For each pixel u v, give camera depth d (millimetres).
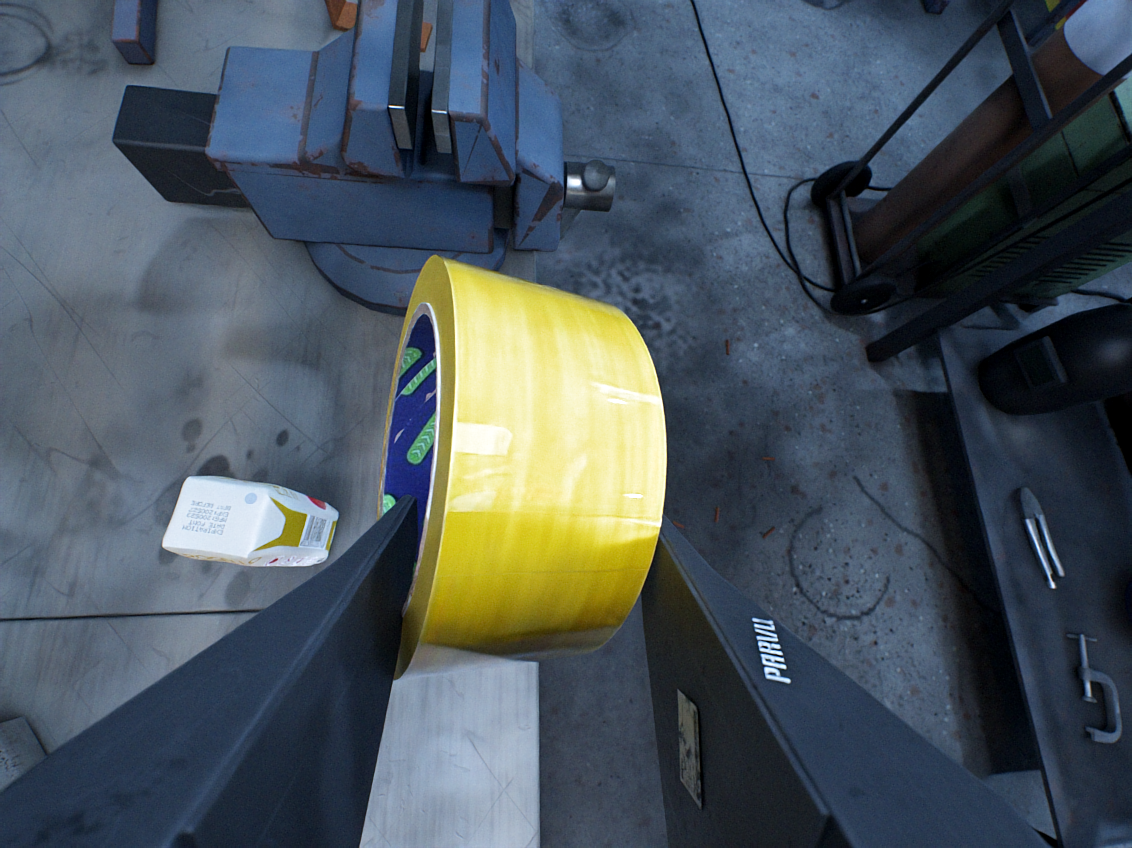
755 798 60
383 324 368
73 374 326
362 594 78
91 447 316
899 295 1504
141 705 53
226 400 337
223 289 357
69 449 314
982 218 1339
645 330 1409
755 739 60
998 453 1204
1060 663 1081
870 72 1854
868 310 1507
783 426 1395
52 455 311
